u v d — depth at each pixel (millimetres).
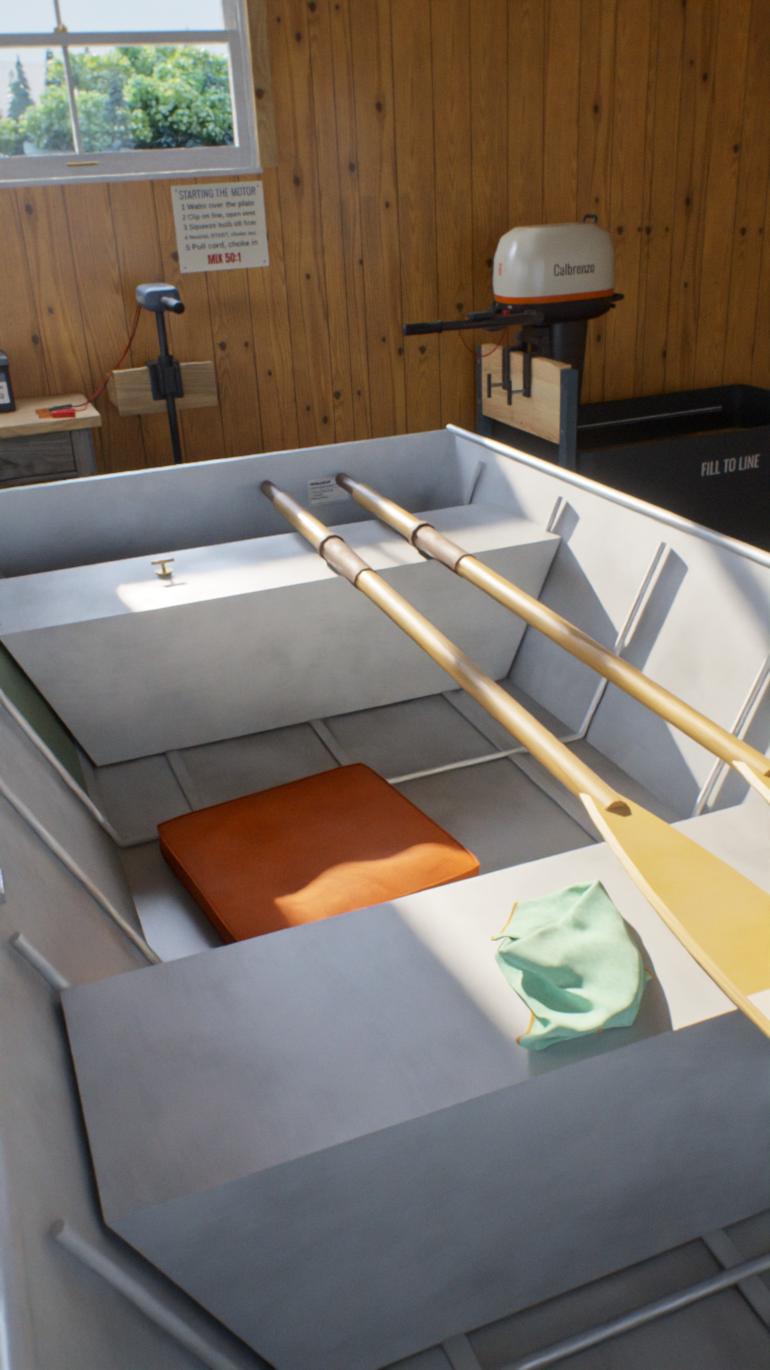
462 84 3810
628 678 1558
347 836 1707
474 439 2591
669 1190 1070
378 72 3698
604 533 2135
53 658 1955
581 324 3739
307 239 3819
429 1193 947
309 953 1100
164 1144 894
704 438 3733
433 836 1696
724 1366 1003
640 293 4349
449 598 2199
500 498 2463
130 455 3879
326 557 2130
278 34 3548
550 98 3936
